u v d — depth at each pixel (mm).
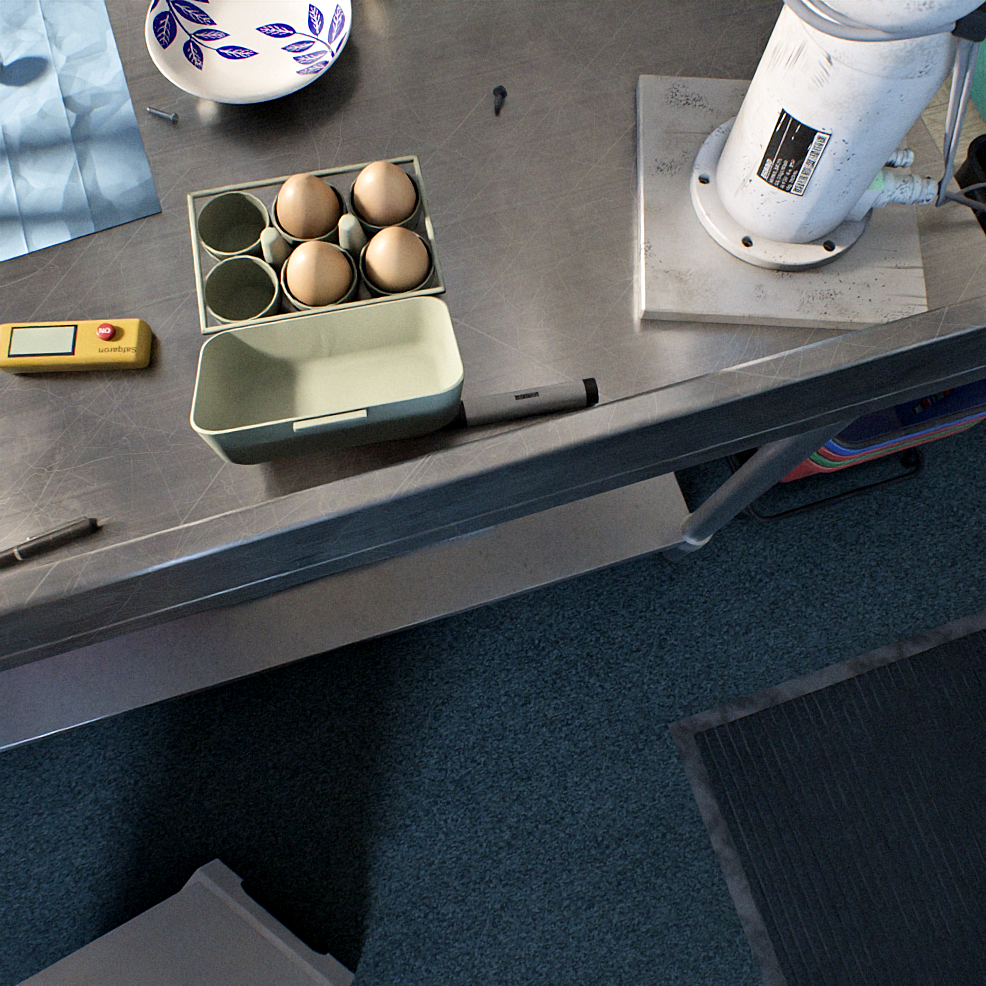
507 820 1286
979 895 1254
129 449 513
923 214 564
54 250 551
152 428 517
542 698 1338
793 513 1374
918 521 1424
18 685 1142
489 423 519
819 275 534
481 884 1260
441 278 509
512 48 600
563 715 1330
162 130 578
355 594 1181
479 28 605
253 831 1278
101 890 1252
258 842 1274
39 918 1240
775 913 1246
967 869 1264
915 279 534
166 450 513
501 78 592
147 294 542
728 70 596
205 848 1271
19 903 1245
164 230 556
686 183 552
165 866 1263
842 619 1376
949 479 1445
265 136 577
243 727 1321
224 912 1136
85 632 483
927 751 1313
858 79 395
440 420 451
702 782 1300
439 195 565
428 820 1285
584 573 1209
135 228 556
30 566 492
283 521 409
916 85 395
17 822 1278
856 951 1232
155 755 1308
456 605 1178
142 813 1284
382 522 447
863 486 1440
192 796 1291
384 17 607
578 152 575
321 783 1299
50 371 522
